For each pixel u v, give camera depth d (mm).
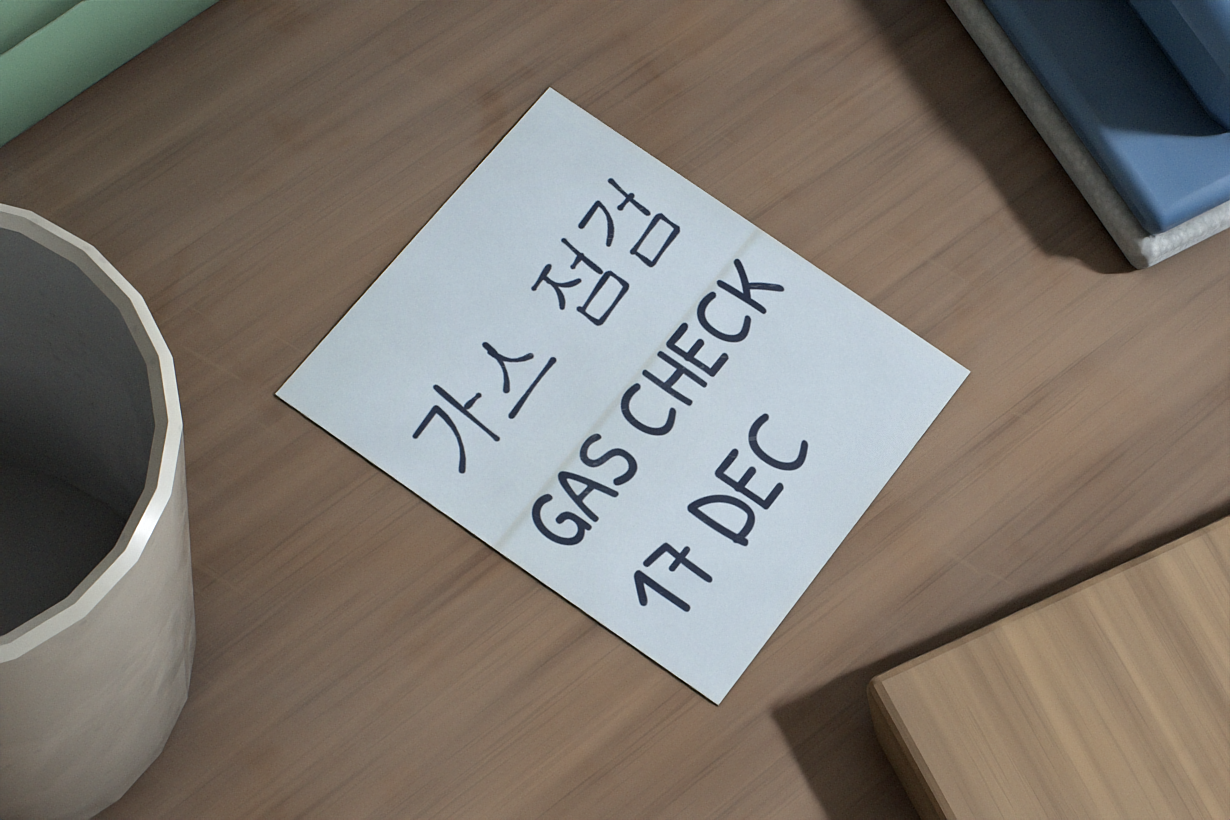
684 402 548
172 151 549
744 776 521
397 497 530
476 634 522
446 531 529
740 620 533
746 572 537
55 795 469
